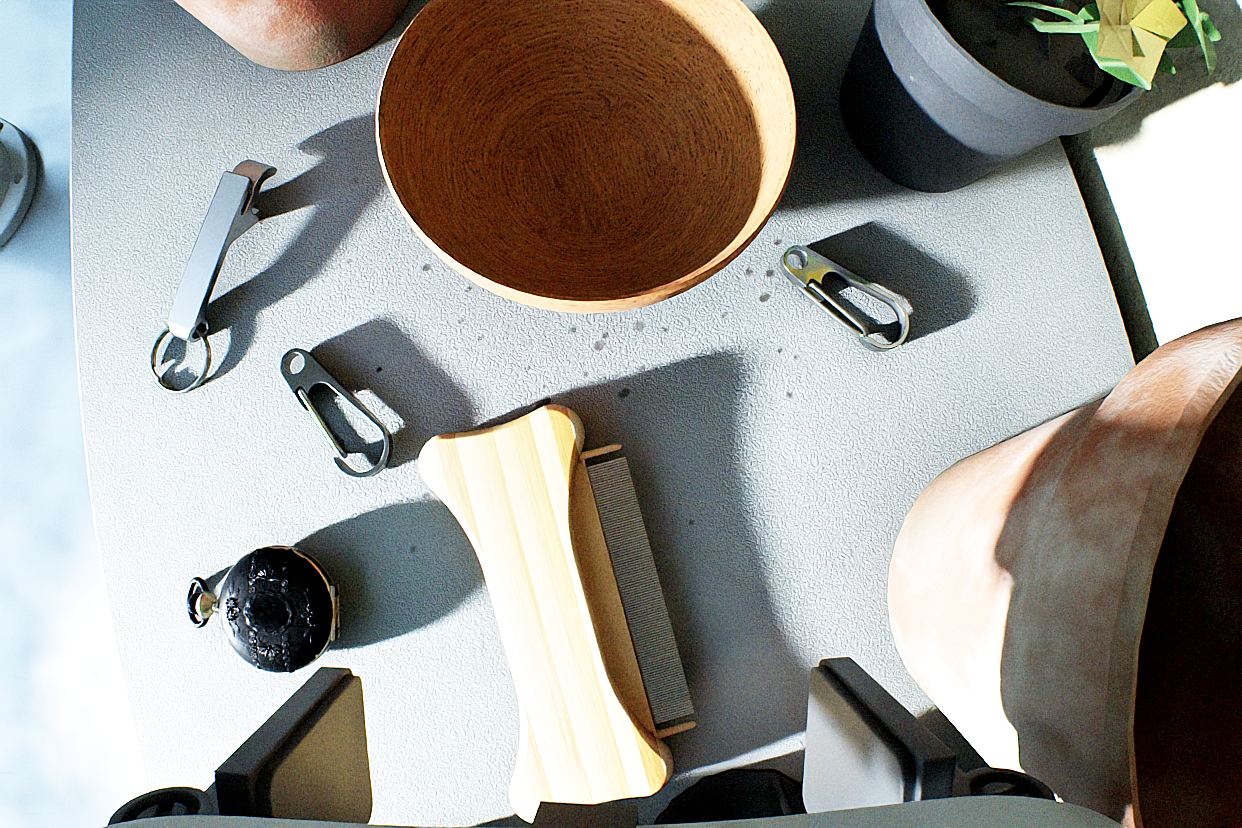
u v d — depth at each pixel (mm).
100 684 362
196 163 218
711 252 179
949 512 169
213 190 217
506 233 200
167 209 215
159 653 197
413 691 198
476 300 213
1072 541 97
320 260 214
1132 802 77
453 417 209
